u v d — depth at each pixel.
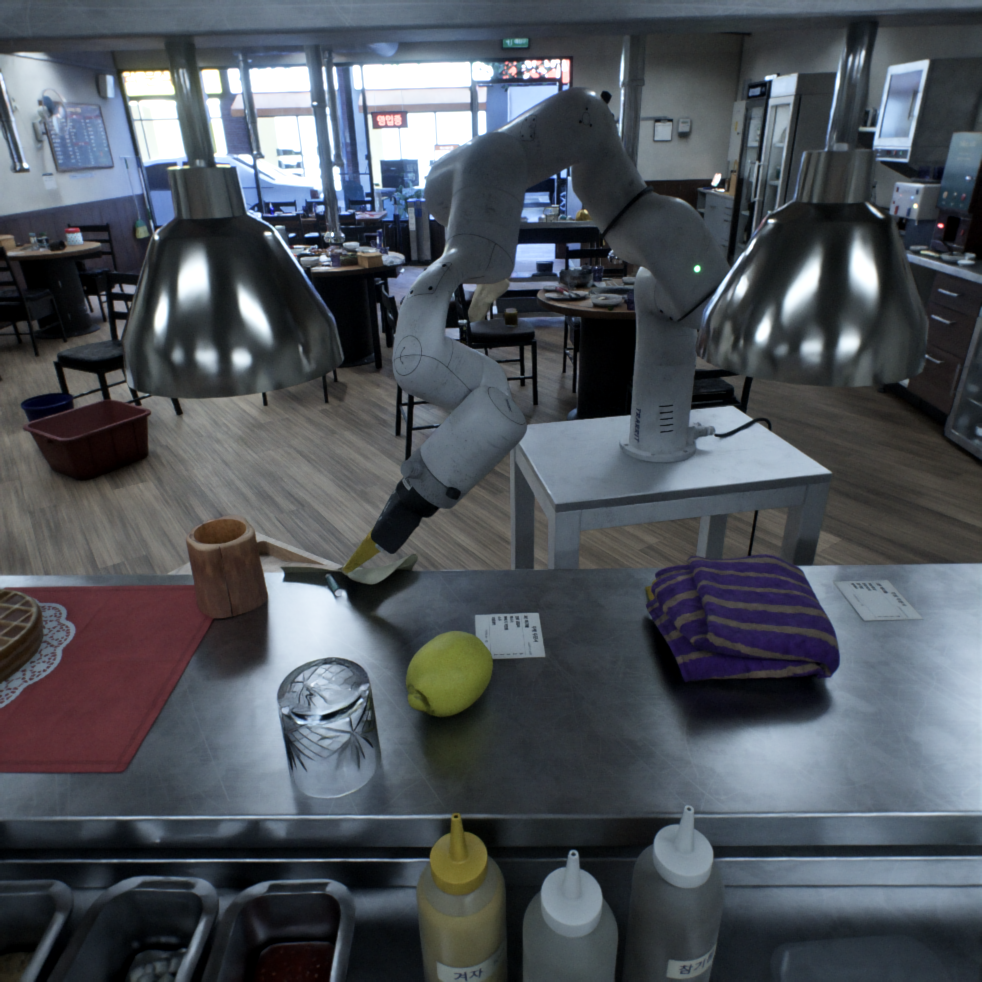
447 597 0.875
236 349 0.458
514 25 0.411
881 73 5.458
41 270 6.077
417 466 0.770
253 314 0.464
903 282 0.455
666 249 0.927
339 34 0.423
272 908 0.595
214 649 0.796
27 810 0.608
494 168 0.804
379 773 0.635
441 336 0.740
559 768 0.635
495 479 3.492
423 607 0.858
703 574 0.805
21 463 3.809
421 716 0.696
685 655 0.726
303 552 2.740
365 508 3.250
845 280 0.446
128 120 9.005
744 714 0.688
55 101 7.517
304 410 4.454
